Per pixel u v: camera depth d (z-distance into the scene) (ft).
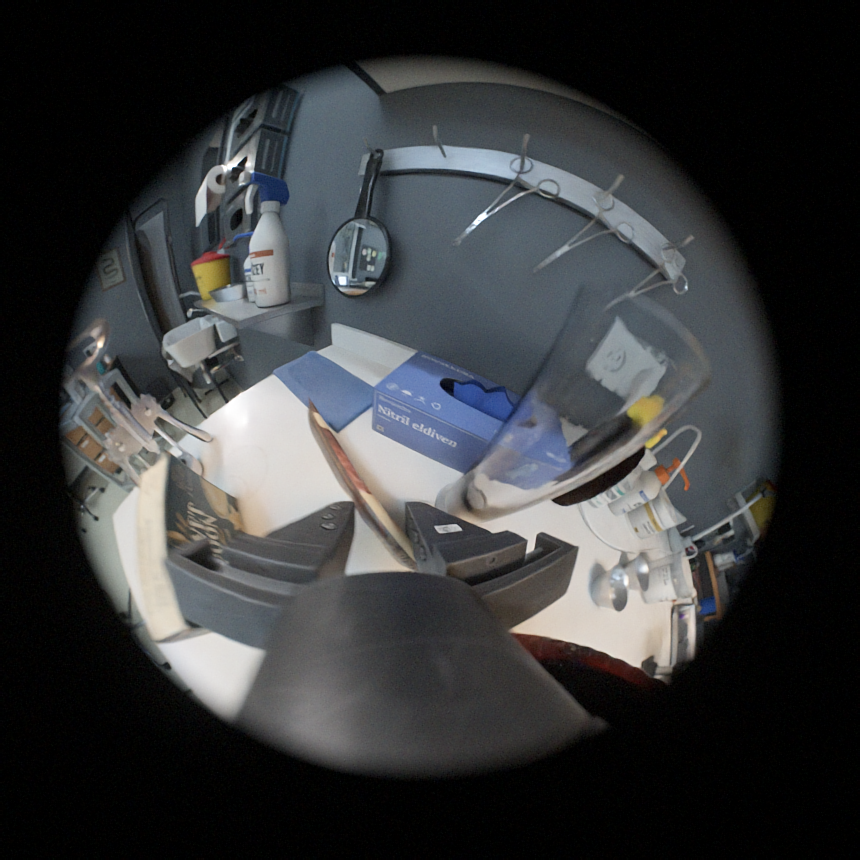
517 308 0.616
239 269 1.001
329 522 0.238
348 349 1.091
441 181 0.345
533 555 0.168
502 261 0.516
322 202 0.488
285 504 0.404
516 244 0.445
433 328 0.841
